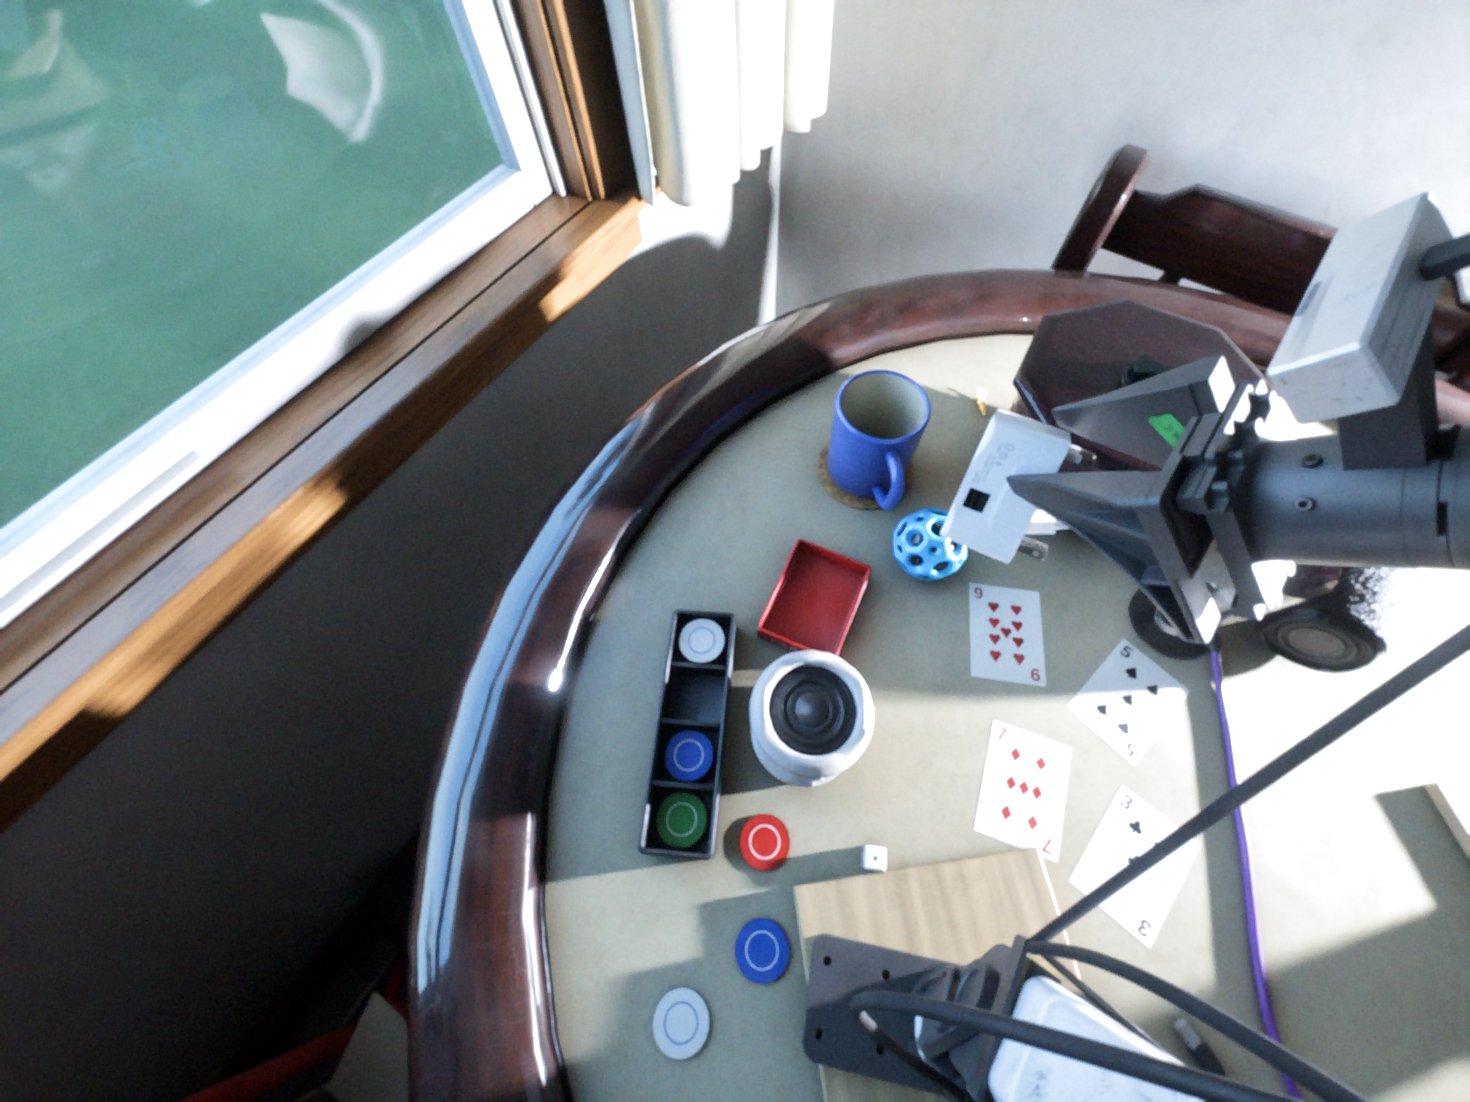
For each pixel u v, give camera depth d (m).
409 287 0.601
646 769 0.476
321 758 0.758
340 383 0.566
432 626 0.820
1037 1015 0.258
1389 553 0.227
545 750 0.466
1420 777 0.467
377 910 0.903
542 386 0.776
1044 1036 0.157
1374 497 0.223
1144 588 0.296
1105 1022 0.234
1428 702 0.493
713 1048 0.395
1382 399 0.178
